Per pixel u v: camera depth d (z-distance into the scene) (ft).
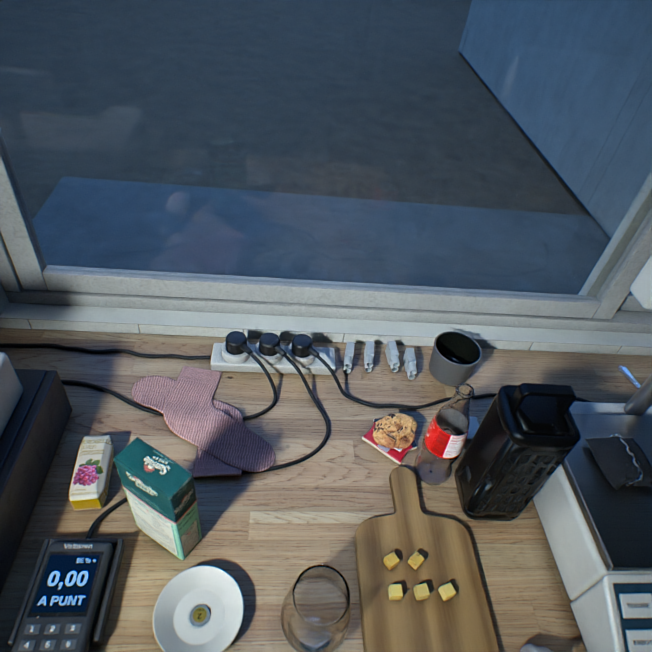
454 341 3.242
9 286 3.077
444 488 2.636
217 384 2.957
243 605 2.057
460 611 2.161
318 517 2.446
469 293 3.365
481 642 2.083
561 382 3.292
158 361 3.046
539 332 3.532
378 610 2.128
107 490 2.388
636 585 2.019
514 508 2.440
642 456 2.275
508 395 2.189
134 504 2.115
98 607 1.997
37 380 2.428
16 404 2.302
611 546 2.059
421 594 2.149
